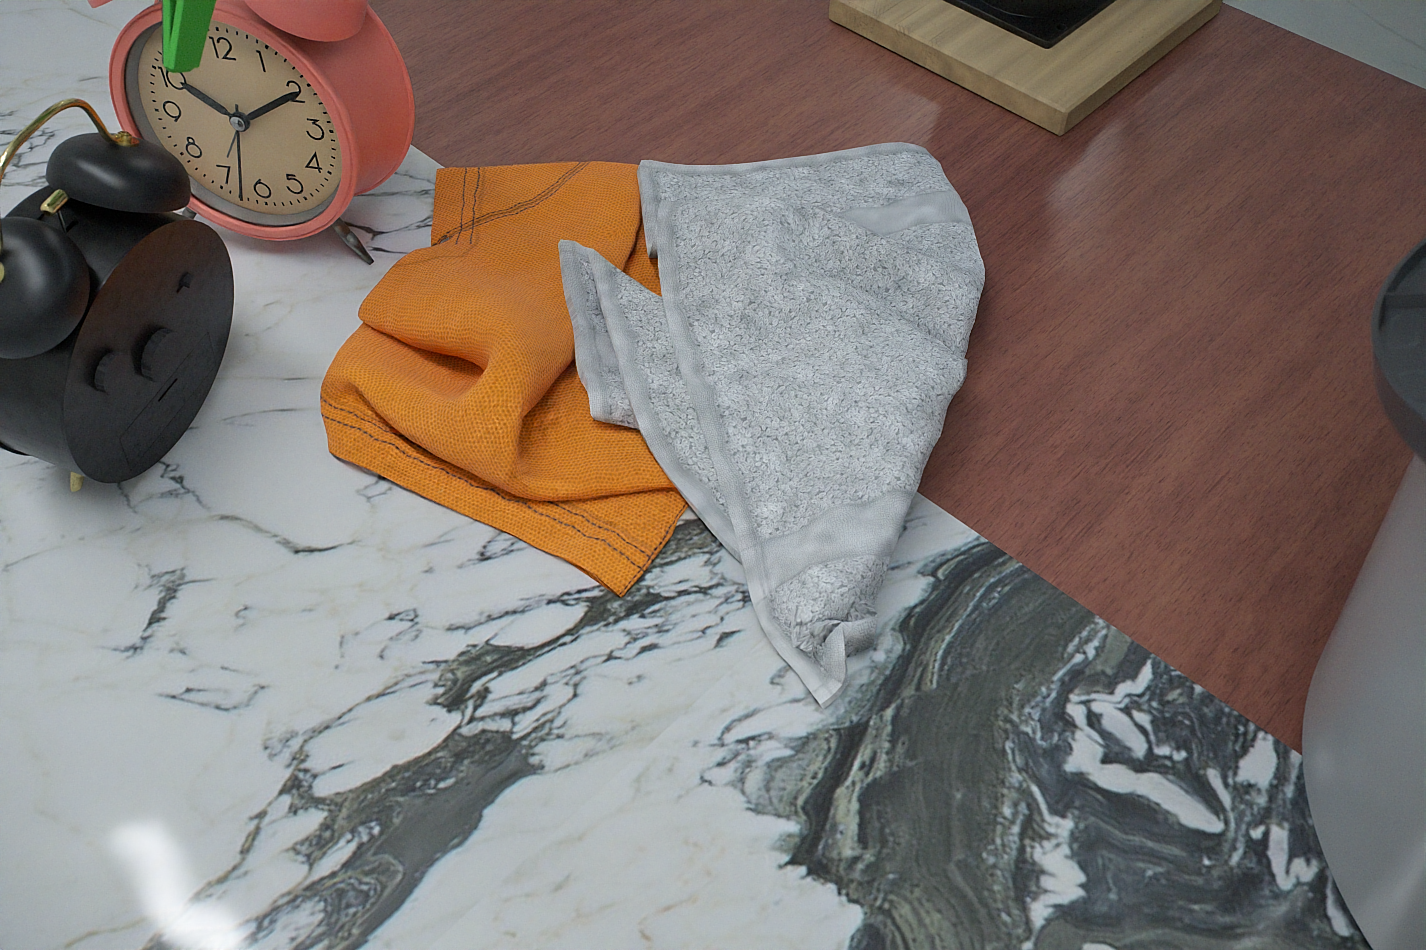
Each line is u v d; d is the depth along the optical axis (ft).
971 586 1.564
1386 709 1.153
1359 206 2.001
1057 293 1.883
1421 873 1.142
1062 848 1.360
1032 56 2.158
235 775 1.413
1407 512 1.138
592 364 1.709
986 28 2.209
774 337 1.696
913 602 1.550
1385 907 1.217
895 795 1.397
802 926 1.309
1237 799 1.393
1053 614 1.539
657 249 1.854
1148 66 2.215
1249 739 1.437
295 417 1.734
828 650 1.437
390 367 1.705
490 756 1.426
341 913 1.319
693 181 1.991
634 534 1.596
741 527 1.571
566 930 1.307
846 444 1.578
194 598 1.555
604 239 1.890
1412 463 1.182
